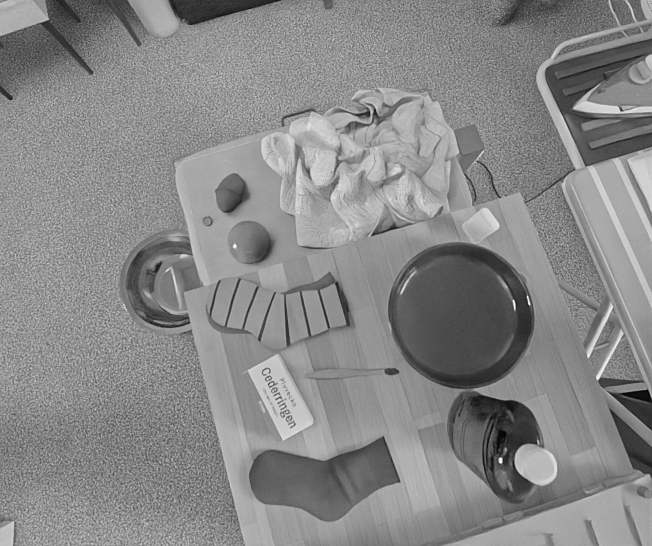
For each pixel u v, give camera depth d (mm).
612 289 573
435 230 621
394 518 543
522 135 1584
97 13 1729
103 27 1714
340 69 1654
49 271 1510
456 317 586
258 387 551
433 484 551
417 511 545
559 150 1569
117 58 1683
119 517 1340
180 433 1390
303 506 541
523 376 577
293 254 827
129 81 1661
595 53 677
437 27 1685
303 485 547
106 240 1530
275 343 574
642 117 635
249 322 580
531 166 1558
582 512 512
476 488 549
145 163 1588
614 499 514
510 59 1650
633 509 512
